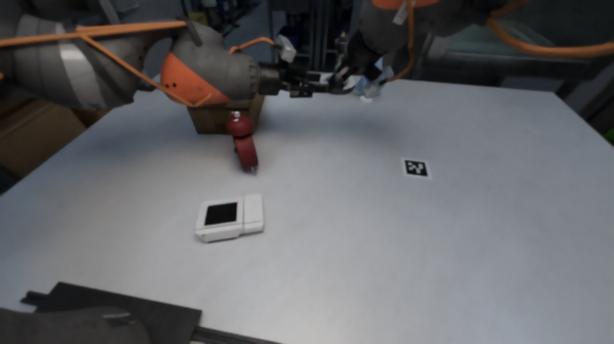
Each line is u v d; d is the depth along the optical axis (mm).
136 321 373
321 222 544
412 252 497
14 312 240
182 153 697
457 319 415
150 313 393
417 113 852
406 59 1683
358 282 455
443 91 963
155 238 513
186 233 522
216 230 482
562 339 396
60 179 624
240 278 458
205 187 611
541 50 223
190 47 443
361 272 468
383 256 491
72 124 1046
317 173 648
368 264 479
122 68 393
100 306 393
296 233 524
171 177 633
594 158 700
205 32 445
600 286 454
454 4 321
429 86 991
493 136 766
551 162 686
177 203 576
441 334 399
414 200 589
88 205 569
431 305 429
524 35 1315
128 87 417
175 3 1591
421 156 698
